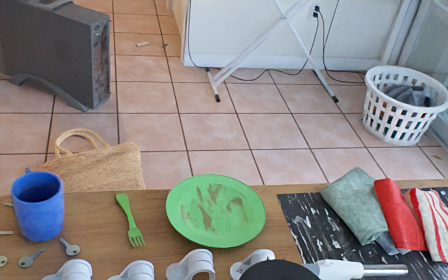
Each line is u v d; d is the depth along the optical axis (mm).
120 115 2461
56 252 816
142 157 2218
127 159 2052
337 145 2511
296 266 669
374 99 2529
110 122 2401
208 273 824
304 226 944
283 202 991
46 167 1980
